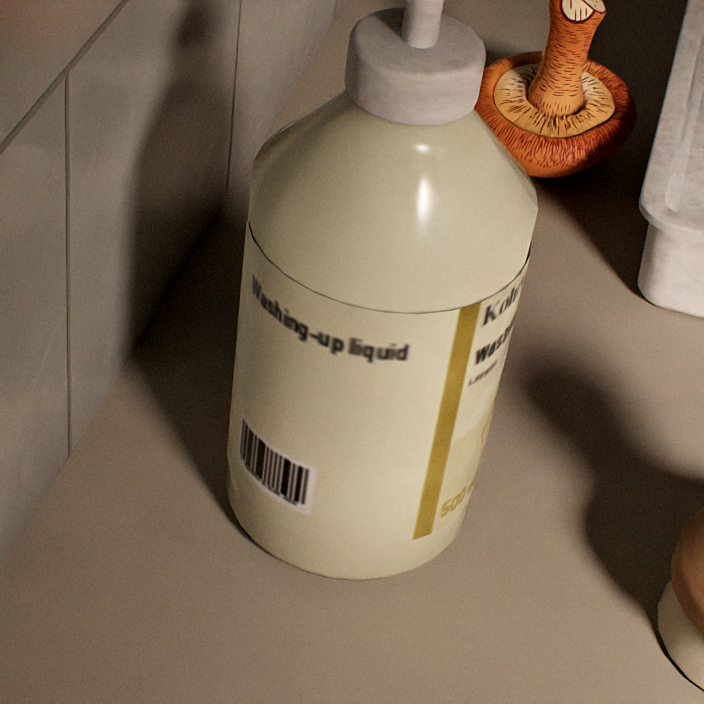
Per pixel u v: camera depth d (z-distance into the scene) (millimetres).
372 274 386
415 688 440
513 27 730
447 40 386
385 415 417
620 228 619
